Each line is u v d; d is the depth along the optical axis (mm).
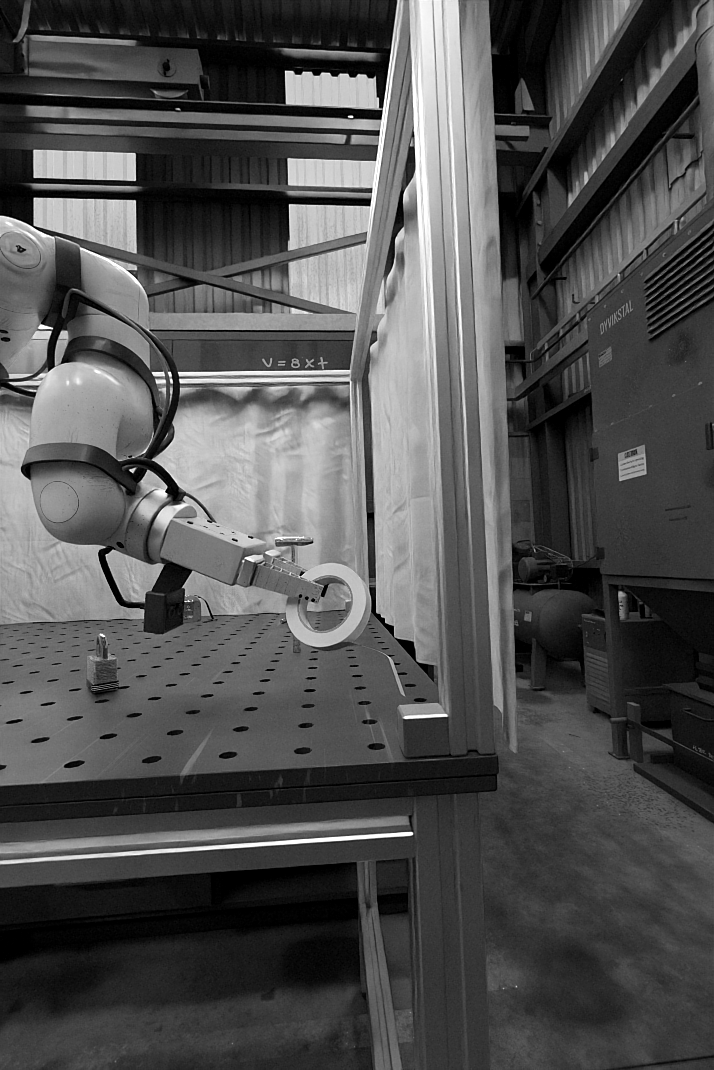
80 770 316
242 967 1251
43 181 4847
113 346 488
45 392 443
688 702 2144
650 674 2794
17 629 1083
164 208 5153
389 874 1443
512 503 5061
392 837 321
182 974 1236
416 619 607
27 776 310
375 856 320
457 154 338
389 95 479
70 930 1348
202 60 5245
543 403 4922
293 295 5195
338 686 502
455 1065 325
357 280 5305
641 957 1239
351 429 1244
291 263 5211
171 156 5203
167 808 304
